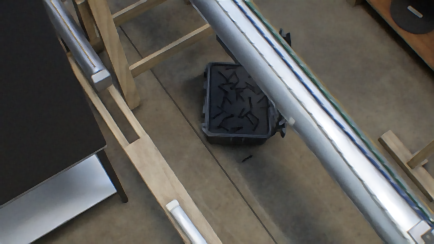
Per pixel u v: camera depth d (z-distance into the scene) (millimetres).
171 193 1873
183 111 2518
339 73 2635
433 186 2349
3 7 889
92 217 2288
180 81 2587
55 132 1371
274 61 1510
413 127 2521
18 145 1312
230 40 1569
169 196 1868
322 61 2662
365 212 1369
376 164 1375
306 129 1447
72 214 2063
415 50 2580
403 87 2613
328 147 1415
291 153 2444
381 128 2513
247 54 1538
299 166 2418
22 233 2024
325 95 1470
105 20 1980
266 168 2409
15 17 927
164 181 1891
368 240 2282
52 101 1237
